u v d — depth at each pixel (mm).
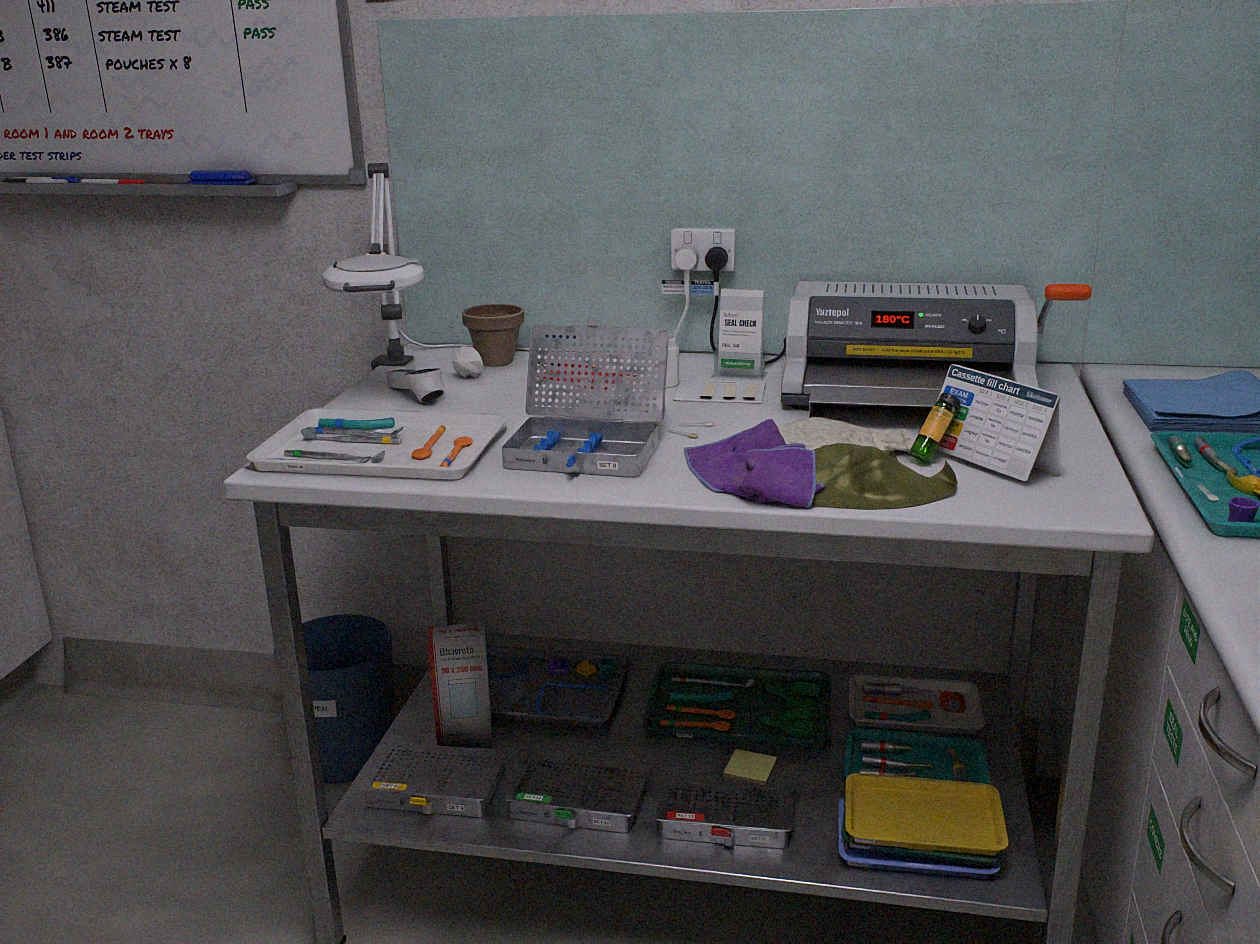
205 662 2835
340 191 2351
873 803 1950
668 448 1836
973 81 2054
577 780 2043
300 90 2284
